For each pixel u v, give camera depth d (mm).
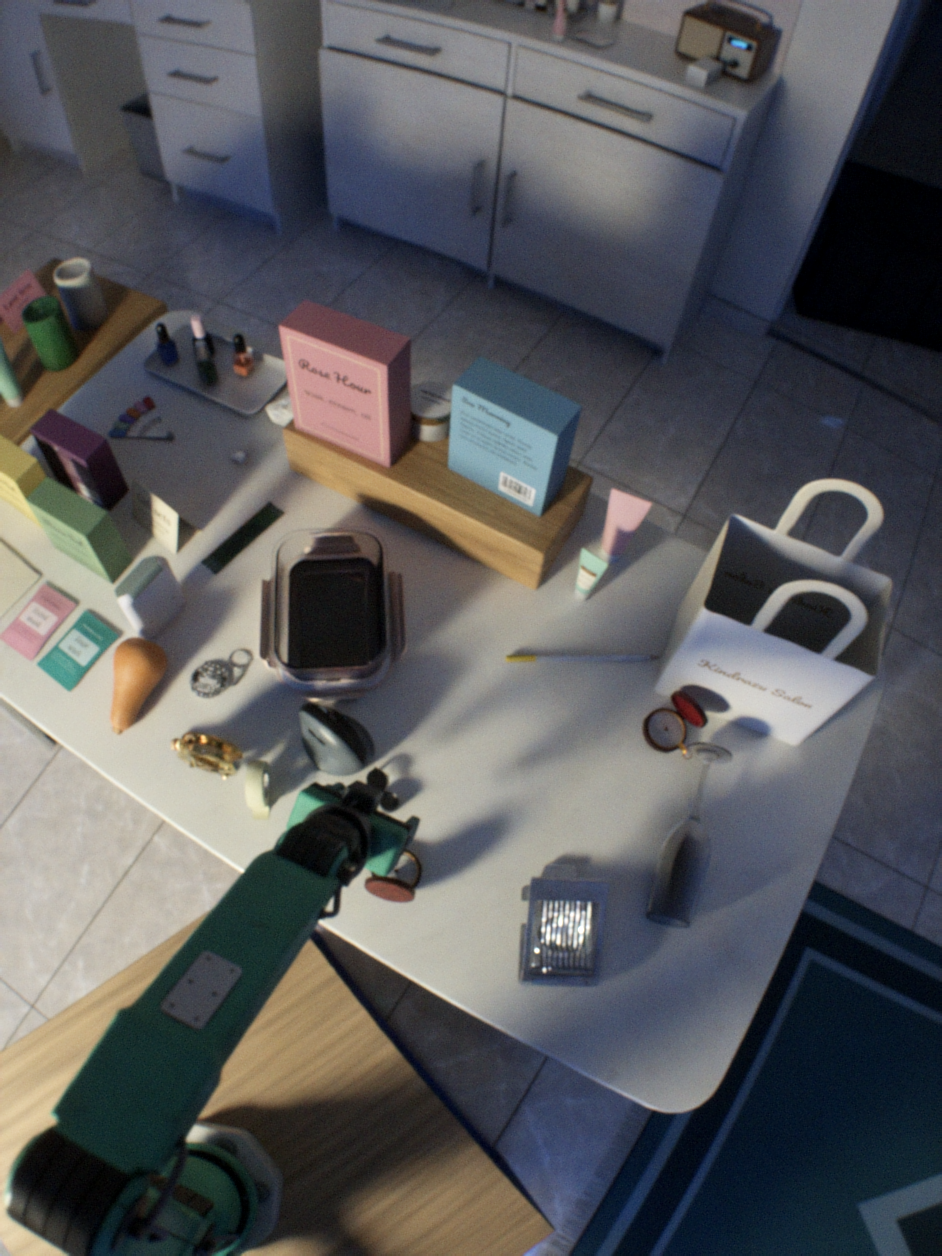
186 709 1017
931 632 2010
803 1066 1504
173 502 1160
